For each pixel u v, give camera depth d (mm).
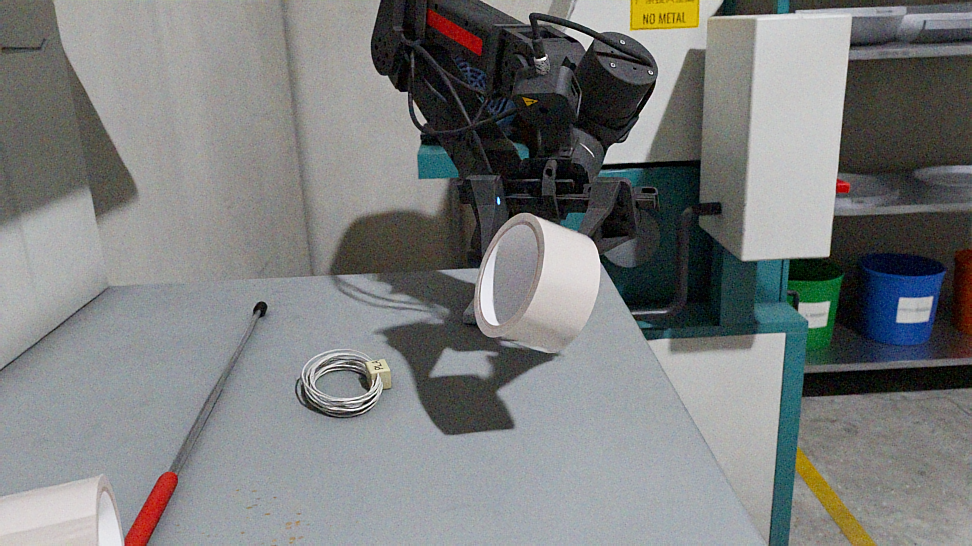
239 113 1797
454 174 1431
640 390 688
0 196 793
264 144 2009
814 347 2311
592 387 697
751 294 1383
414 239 2518
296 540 506
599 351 770
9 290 800
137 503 552
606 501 533
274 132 2121
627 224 639
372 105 2387
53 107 904
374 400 672
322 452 609
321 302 938
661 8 1357
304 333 845
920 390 2375
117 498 559
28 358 809
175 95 1401
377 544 499
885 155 2494
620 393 684
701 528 501
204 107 1556
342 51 2337
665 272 1500
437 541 499
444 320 866
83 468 600
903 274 2454
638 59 666
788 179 1180
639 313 1344
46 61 893
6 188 804
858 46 2160
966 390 2364
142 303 959
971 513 1798
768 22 1110
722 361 1420
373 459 596
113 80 1154
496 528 510
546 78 611
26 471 599
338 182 2454
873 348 2316
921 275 2415
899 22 2088
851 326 2480
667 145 1429
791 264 2454
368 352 790
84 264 959
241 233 1767
